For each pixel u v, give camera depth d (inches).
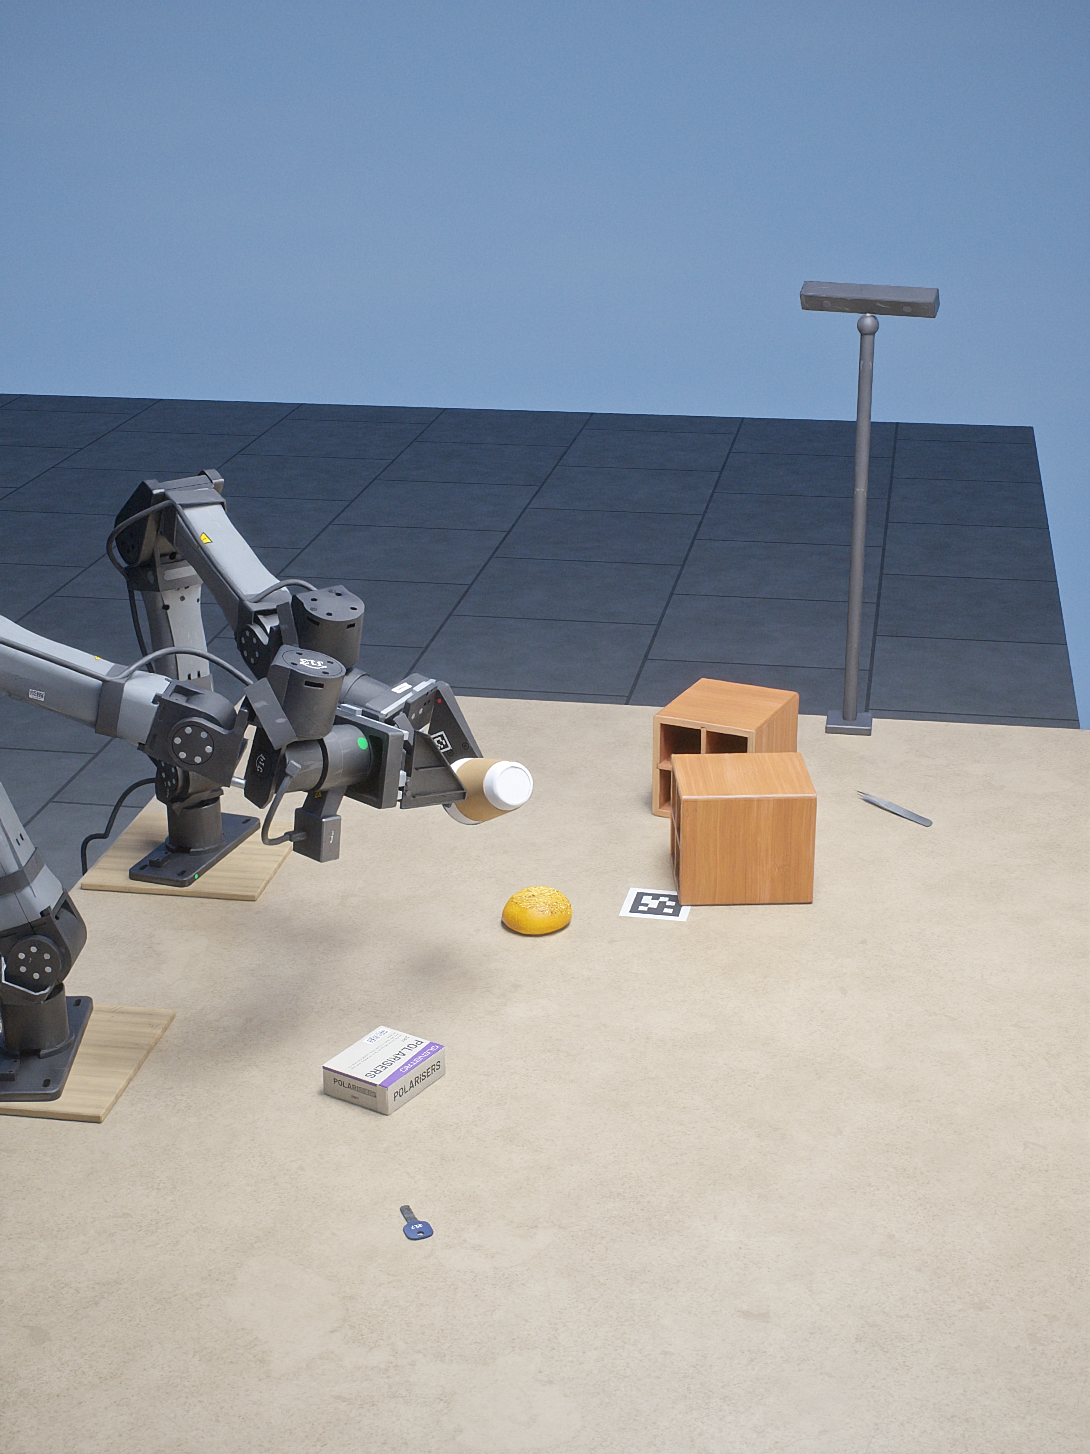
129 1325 65.86
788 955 88.87
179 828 96.56
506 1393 62.73
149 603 93.81
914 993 85.70
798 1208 71.57
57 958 77.89
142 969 88.03
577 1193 72.48
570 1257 69.04
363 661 228.58
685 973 87.42
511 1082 79.37
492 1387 62.99
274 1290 67.48
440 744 85.78
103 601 249.02
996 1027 83.06
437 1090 78.86
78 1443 60.80
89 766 200.90
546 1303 66.77
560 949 89.50
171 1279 68.06
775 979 86.89
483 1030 83.07
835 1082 79.24
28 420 338.09
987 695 217.61
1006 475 301.84
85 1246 69.77
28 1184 73.19
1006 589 251.39
